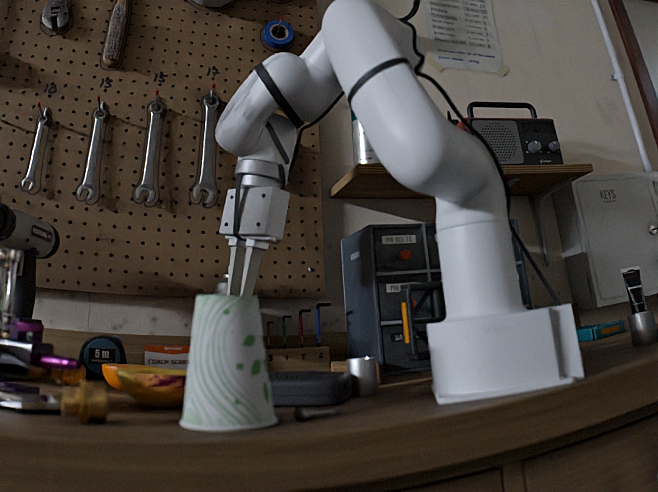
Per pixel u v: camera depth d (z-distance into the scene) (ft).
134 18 3.349
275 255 2.861
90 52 3.096
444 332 1.518
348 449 1.033
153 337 2.353
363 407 1.387
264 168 2.352
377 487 1.073
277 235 2.213
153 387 1.321
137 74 3.148
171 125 3.059
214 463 0.916
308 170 3.240
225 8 3.669
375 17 2.002
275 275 2.868
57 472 0.778
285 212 2.296
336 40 1.991
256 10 3.762
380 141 1.698
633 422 1.397
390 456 1.052
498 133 3.507
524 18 4.892
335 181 3.351
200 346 1.198
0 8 2.985
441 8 4.560
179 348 2.234
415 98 1.720
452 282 1.654
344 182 3.022
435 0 4.586
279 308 2.765
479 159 1.783
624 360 1.584
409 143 1.634
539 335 1.443
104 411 1.031
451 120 3.450
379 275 2.516
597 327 2.601
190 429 1.059
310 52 2.489
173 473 0.871
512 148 3.470
